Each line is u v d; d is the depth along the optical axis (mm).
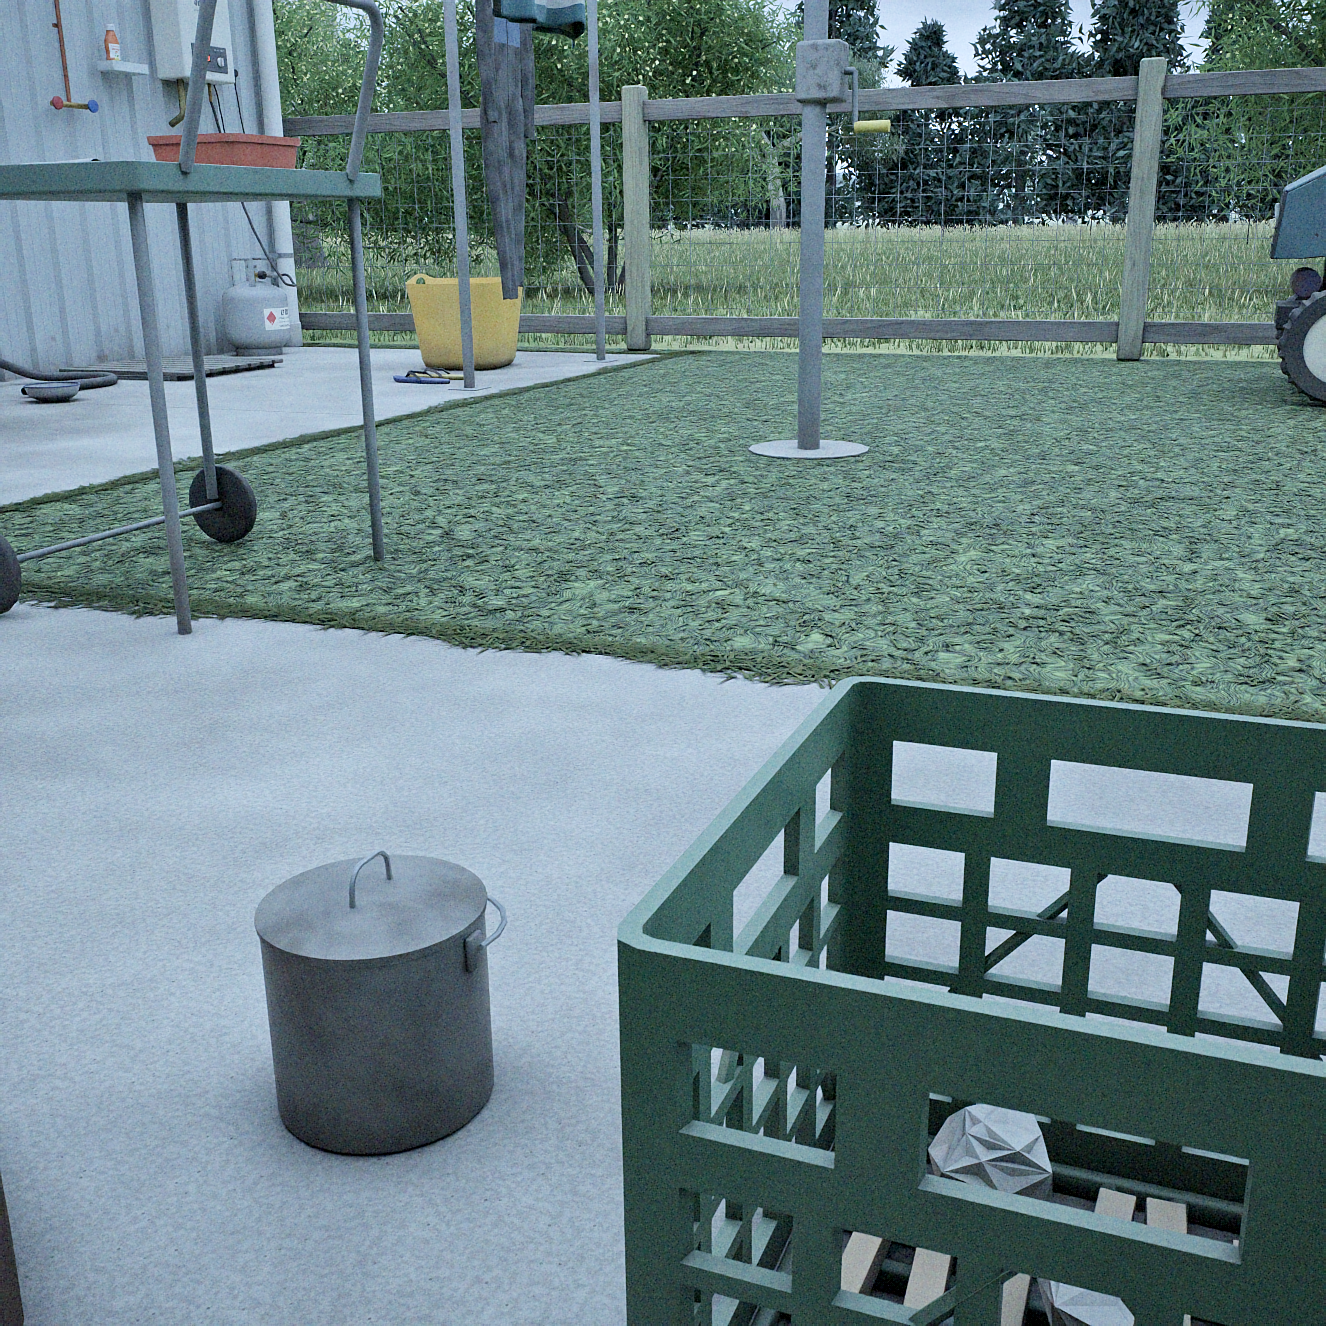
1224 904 1212
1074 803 1427
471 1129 921
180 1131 922
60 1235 828
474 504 3044
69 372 5737
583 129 11324
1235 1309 467
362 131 2248
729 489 3182
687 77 12451
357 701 1767
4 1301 708
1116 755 776
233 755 1589
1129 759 774
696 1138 531
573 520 2862
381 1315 763
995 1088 478
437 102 11927
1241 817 1389
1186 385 5113
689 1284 552
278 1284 787
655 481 3295
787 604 2201
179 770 1546
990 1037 473
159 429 1984
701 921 599
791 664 1883
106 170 1858
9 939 1178
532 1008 1063
